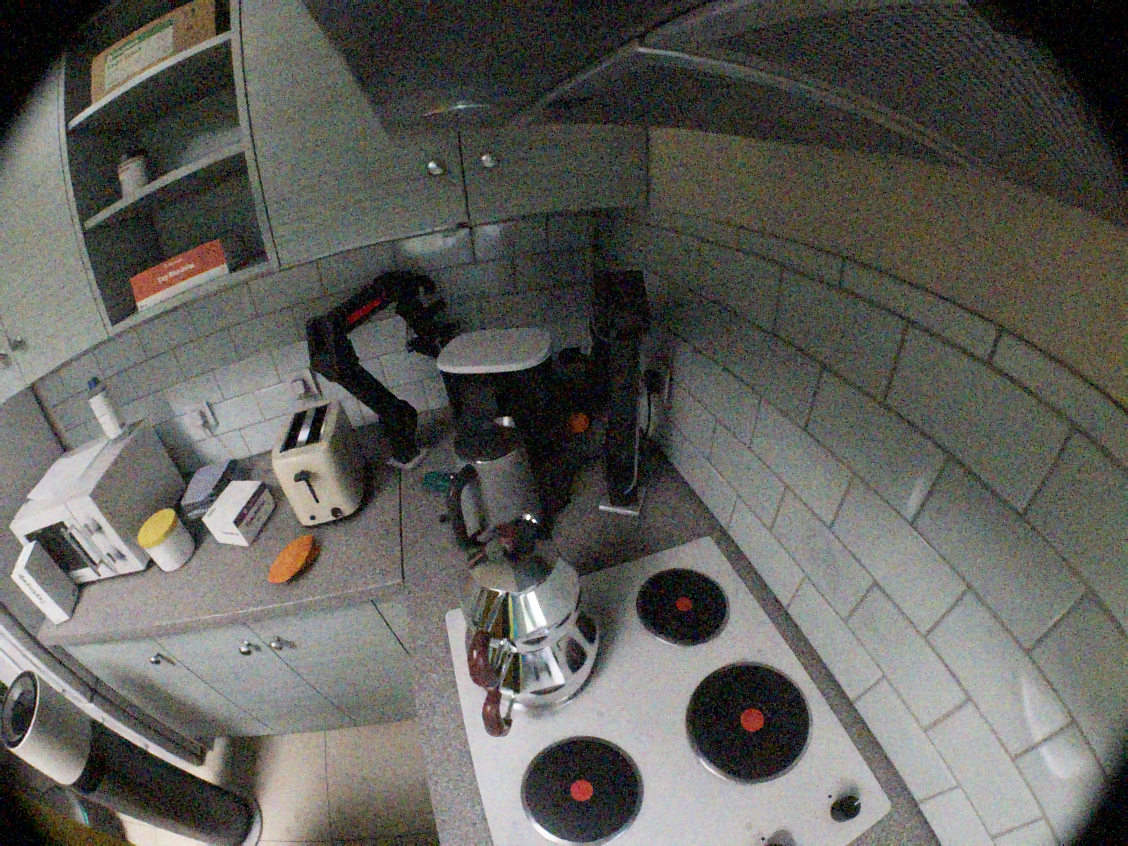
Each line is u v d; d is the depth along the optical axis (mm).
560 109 217
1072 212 125
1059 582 193
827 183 367
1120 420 129
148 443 840
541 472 981
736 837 368
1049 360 189
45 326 436
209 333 882
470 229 981
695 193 613
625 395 746
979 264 233
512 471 706
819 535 536
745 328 601
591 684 573
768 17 61
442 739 513
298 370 1026
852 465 454
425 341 1031
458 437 722
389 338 1080
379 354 1096
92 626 585
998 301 226
